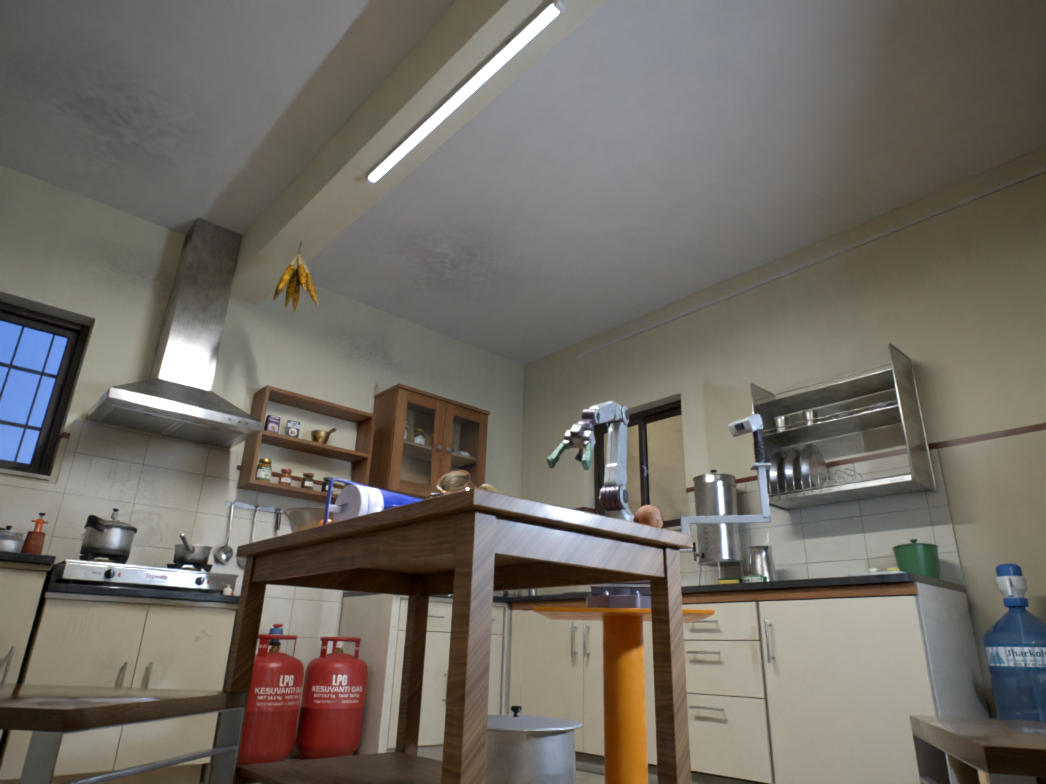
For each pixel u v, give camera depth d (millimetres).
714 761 2869
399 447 4160
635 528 1547
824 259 3737
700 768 2908
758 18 2484
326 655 3409
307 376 4194
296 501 3938
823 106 2872
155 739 2727
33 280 3321
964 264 3190
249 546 2012
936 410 3114
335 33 2588
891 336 3358
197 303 3599
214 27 2576
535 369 5417
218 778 1667
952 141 3047
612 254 3976
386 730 3380
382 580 2335
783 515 3526
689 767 1505
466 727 1148
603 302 4522
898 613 2494
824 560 3308
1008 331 2979
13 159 3313
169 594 2853
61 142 3192
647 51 2632
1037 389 2842
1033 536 2721
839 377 3222
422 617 2374
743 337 4012
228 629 3014
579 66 2707
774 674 2776
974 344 3068
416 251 3996
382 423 4305
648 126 3005
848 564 3219
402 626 3598
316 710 3262
